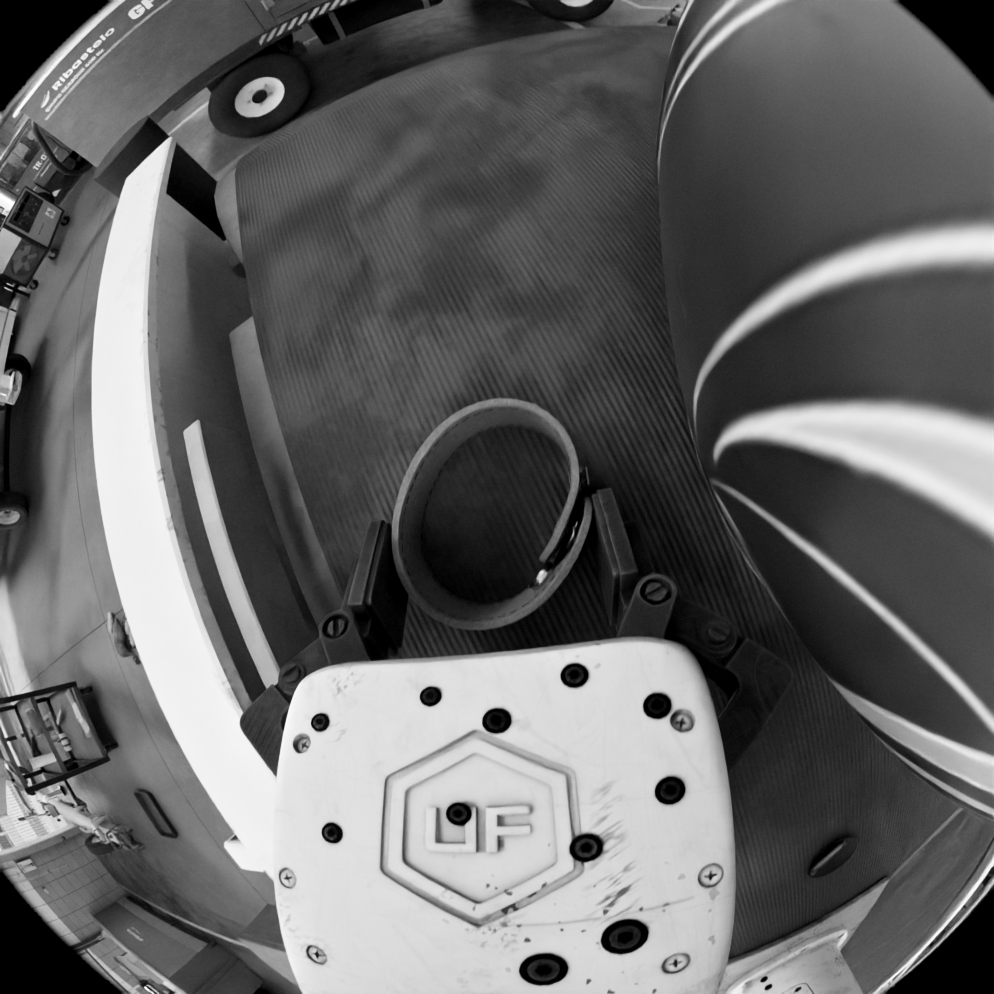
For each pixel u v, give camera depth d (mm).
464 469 180
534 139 189
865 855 129
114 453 148
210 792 131
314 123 212
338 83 1381
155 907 1232
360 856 58
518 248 184
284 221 204
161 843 1219
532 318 181
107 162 158
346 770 73
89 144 611
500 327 182
